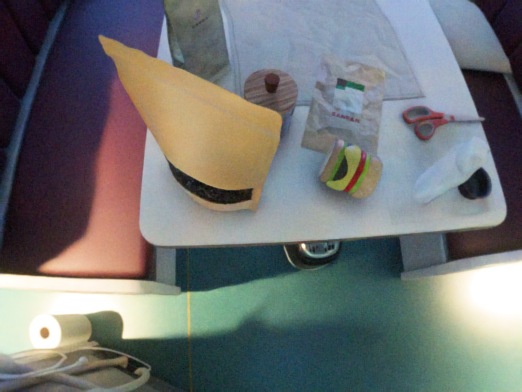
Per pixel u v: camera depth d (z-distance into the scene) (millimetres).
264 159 318
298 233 503
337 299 1174
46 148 836
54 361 721
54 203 782
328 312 1156
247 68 609
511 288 1202
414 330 1138
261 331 1124
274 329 1128
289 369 1079
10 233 745
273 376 1069
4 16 707
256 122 259
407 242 1107
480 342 1120
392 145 566
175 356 1077
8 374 534
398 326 1143
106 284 690
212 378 1056
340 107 586
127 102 896
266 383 1059
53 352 748
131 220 778
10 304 1090
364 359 1098
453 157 418
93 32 997
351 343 1118
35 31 896
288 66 616
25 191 788
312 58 627
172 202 512
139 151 843
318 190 529
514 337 1126
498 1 1000
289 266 1211
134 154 840
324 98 591
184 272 1185
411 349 1112
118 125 869
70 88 910
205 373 1061
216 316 1136
